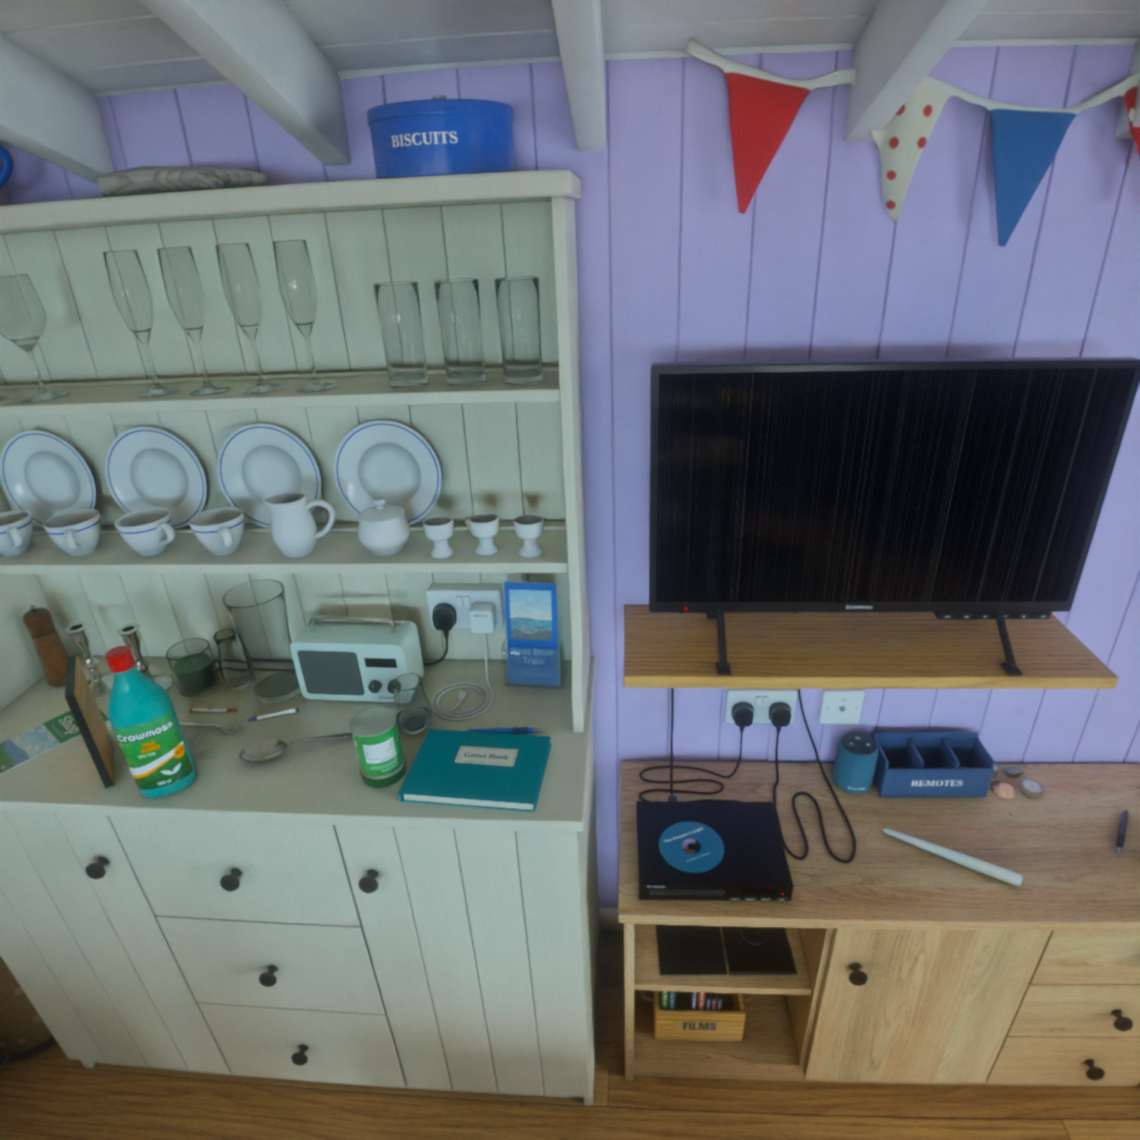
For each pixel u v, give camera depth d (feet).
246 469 4.277
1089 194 3.442
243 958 4.268
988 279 3.654
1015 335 3.767
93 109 3.514
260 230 3.696
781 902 4.084
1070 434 3.500
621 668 4.894
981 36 3.153
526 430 4.094
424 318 3.849
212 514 4.136
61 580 4.770
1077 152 3.366
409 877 3.827
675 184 3.560
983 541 3.786
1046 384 3.401
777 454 3.648
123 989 4.525
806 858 4.357
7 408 3.605
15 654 4.590
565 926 3.925
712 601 4.056
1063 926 3.879
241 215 3.462
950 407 3.482
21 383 4.156
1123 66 3.194
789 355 3.898
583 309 3.859
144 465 4.309
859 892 4.119
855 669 3.906
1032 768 4.957
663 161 3.516
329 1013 4.469
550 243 3.640
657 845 4.319
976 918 3.924
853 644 4.129
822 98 3.350
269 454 4.231
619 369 3.992
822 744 5.076
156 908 4.110
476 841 3.667
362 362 3.978
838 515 3.775
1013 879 4.071
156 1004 4.574
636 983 4.566
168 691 4.620
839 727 4.999
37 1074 5.120
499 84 3.408
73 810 3.724
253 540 4.232
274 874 3.894
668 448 3.672
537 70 3.374
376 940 4.094
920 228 3.568
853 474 3.669
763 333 3.855
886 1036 4.488
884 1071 4.667
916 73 2.745
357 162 3.603
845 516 3.775
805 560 3.904
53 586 4.797
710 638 4.247
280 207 3.000
